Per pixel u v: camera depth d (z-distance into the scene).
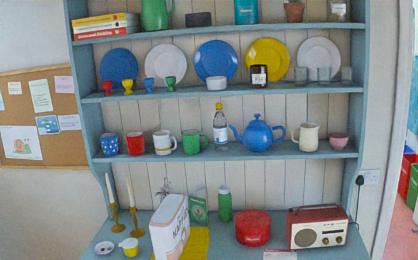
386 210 1.656
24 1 1.508
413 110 3.191
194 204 1.635
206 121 1.585
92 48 1.524
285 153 1.412
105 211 1.879
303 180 1.632
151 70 1.501
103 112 1.629
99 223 1.917
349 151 1.375
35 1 1.503
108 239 1.544
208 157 1.434
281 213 1.672
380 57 1.419
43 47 1.583
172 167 1.688
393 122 1.505
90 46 1.502
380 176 1.616
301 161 1.599
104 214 1.888
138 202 1.786
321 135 1.544
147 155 1.499
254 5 1.239
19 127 1.746
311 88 1.285
